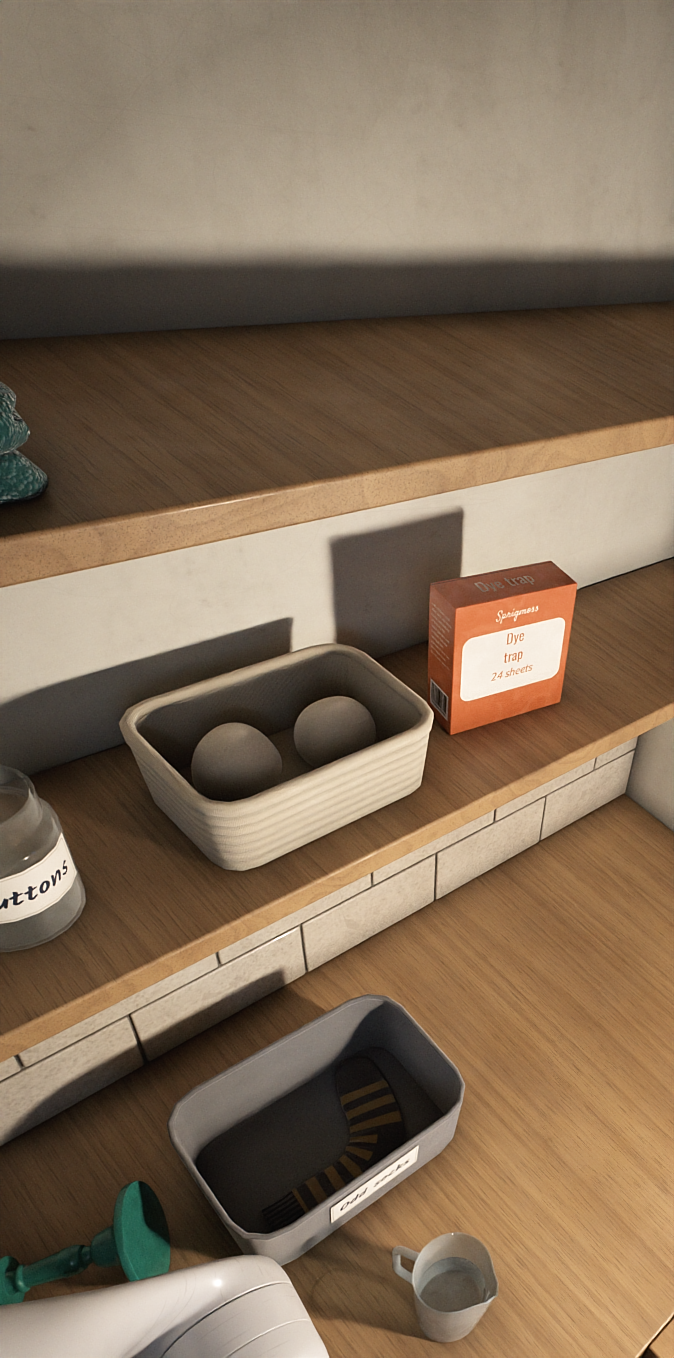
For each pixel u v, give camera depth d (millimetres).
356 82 604
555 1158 1041
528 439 601
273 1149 977
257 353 608
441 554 907
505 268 770
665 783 1445
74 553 427
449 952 1215
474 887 1305
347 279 676
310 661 788
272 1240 833
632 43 735
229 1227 827
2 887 565
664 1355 917
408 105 636
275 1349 573
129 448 481
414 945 1211
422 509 856
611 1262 971
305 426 544
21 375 514
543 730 895
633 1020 1199
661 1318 941
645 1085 1133
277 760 710
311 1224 865
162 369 559
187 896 668
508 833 1309
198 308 613
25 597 640
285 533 763
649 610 1105
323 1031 1009
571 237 801
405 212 679
